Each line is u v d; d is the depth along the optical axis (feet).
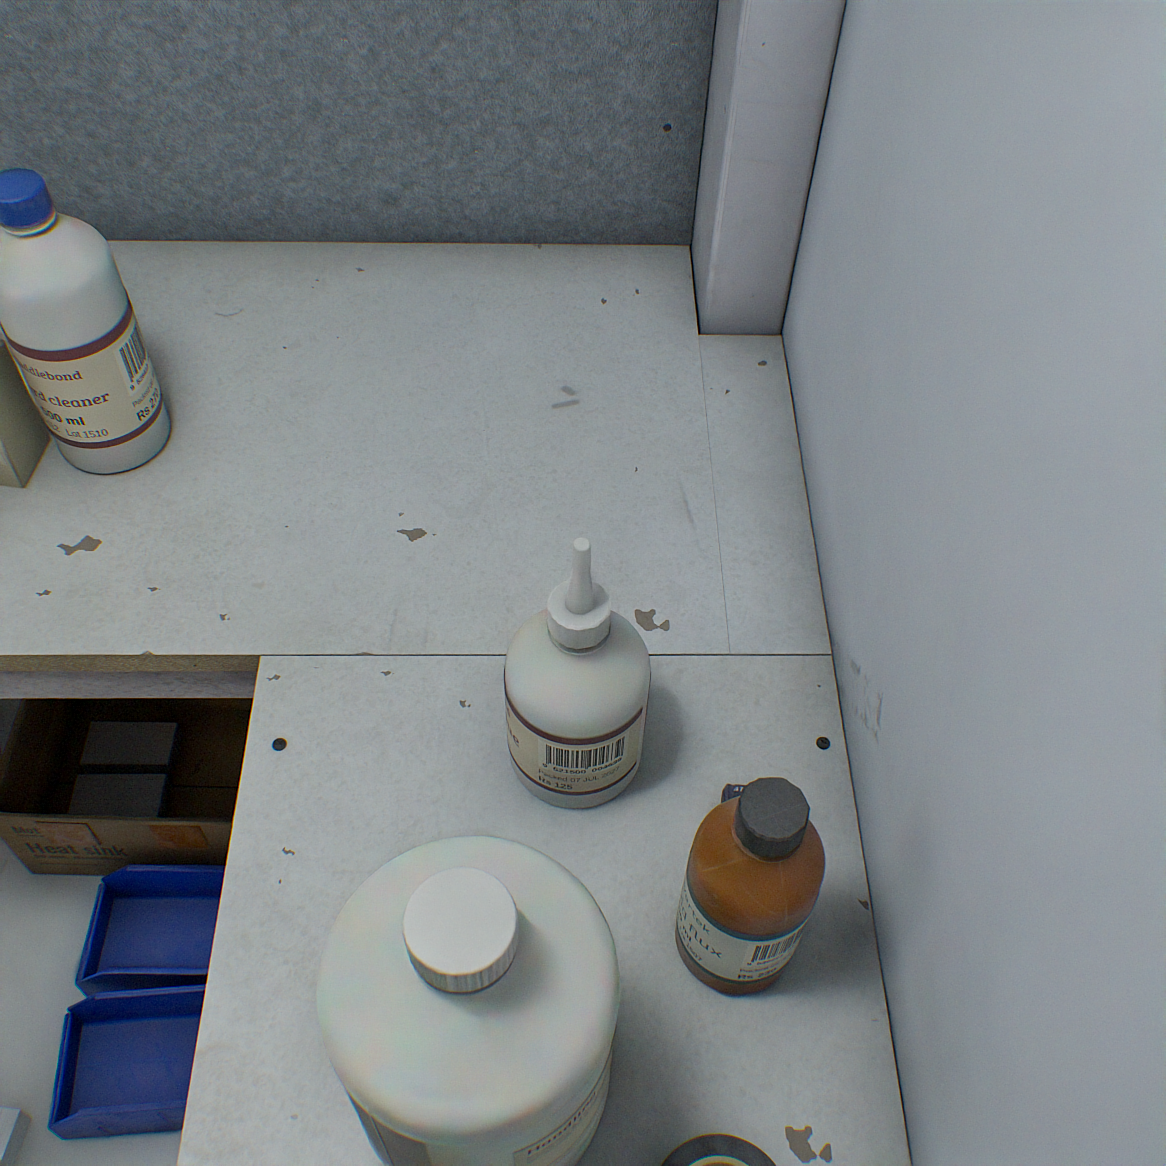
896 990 2.026
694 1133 1.948
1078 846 1.327
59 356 2.428
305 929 2.127
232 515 2.657
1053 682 1.393
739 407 2.877
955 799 1.731
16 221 2.262
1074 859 1.337
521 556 2.609
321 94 2.864
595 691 2.011
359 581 2.562
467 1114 1.470
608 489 2.722
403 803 2.270
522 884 1.605
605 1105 1.970
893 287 2.048
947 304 1.768
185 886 4.056
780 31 2.410
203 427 2.804
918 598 1.907
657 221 3.159
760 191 2.702
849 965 2.111
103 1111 3.509
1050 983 1.401
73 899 4.126
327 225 3.154
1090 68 1.299
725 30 2.598
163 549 2.599
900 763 2.004
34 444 2.703
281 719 2.367
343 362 2.935
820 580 2.603
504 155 2.999
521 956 1.523
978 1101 1.636
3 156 2.981
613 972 1.584
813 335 2.675
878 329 2.142
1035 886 1.444
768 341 3.009
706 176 2.916
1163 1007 1.142
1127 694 1.214
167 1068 3.801
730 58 2.525
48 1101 3.754
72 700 4.445
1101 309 1.272
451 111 2.903
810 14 2.384
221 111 2.894
